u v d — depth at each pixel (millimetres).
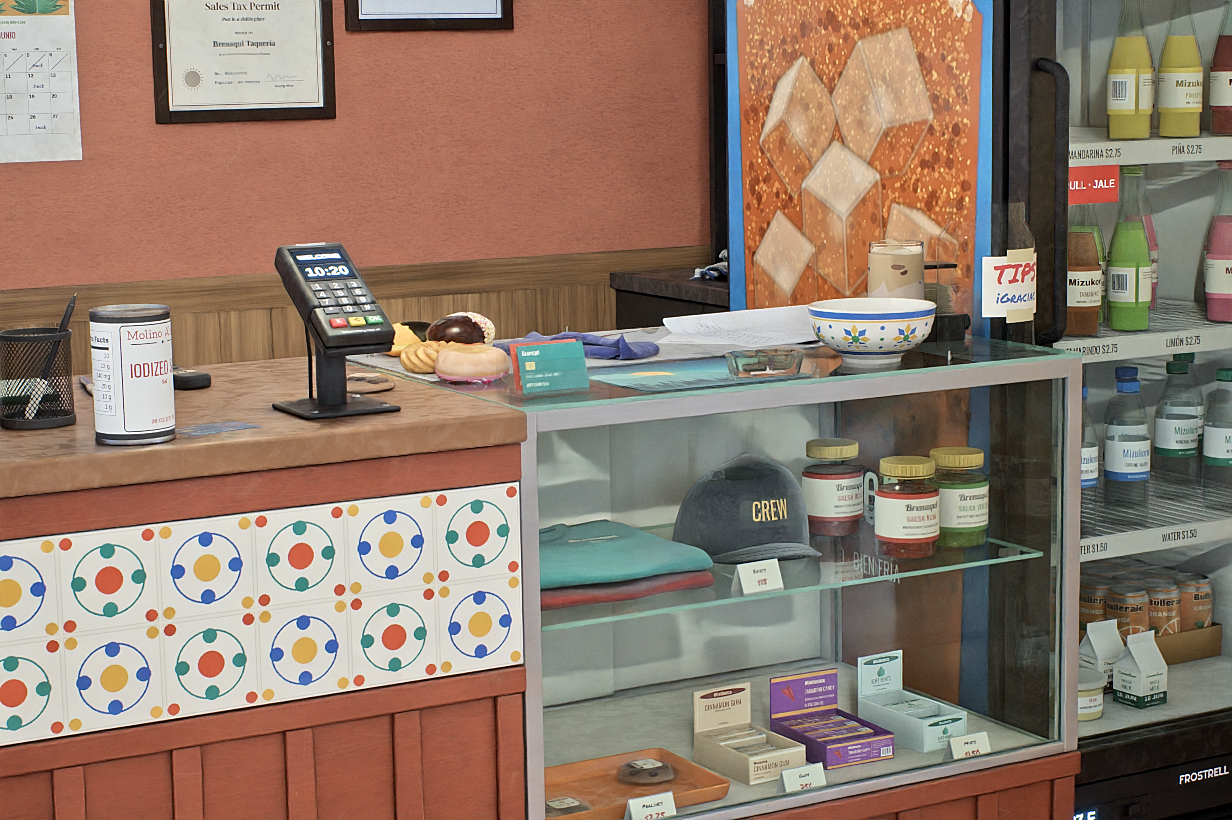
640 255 4435
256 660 2457
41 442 2398
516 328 4329
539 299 4345
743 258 3668
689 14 4430
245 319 4068
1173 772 3327
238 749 2467
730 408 2712
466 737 2599
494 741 2617
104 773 2398
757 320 3298
